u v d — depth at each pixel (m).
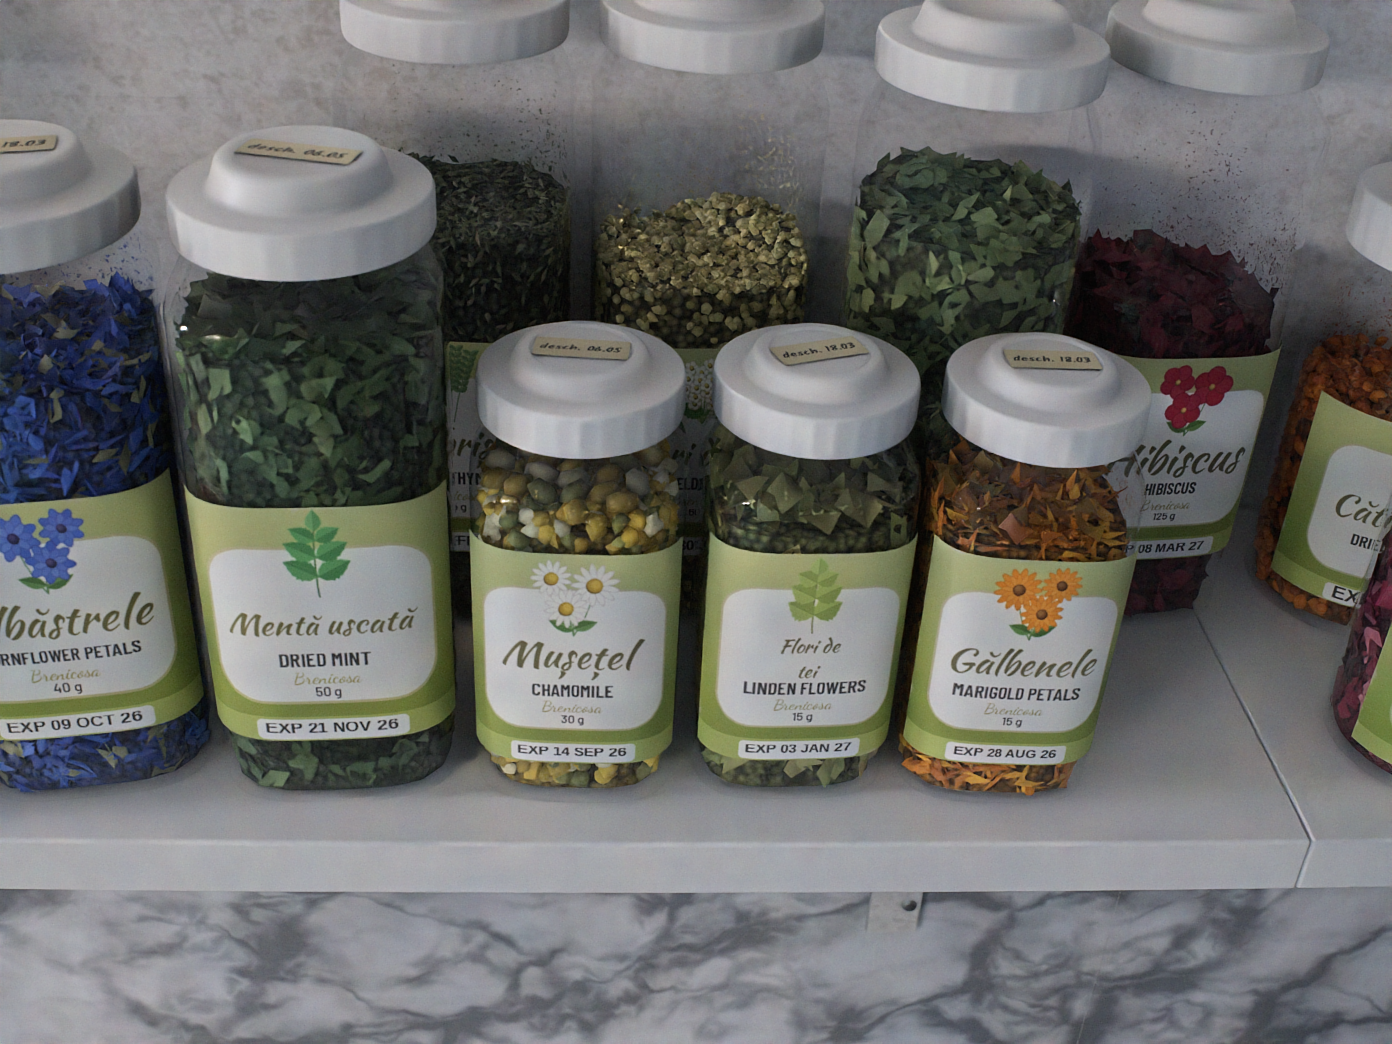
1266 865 0.504
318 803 0.492
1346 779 0.525
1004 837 0.495
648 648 0.465
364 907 0.775
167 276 0.593
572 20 0.549
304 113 0.562
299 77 0.555
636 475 0.457
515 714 0.476
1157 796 0.514
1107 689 0.561
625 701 0.474
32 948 0.781
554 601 0.453
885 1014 0.838
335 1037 0.827
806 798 0.506
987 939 0.810
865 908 0.793
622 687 0.471
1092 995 0.839
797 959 0.811
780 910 0.791
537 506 0.447
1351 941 0.827
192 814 0.485
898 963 0.817
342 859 0.482
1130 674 0.569
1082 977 0.830
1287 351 0.635
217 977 0.798
